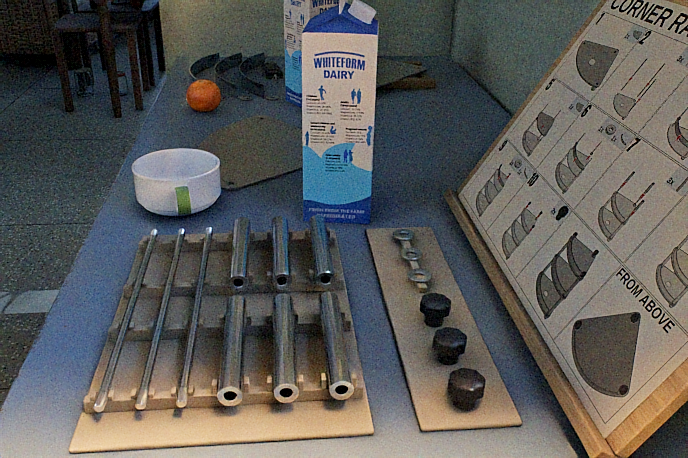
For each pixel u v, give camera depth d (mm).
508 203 741
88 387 549
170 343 594
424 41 1692
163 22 1606
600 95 685
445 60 1585
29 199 2607
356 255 751
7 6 4173
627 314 519
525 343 613
